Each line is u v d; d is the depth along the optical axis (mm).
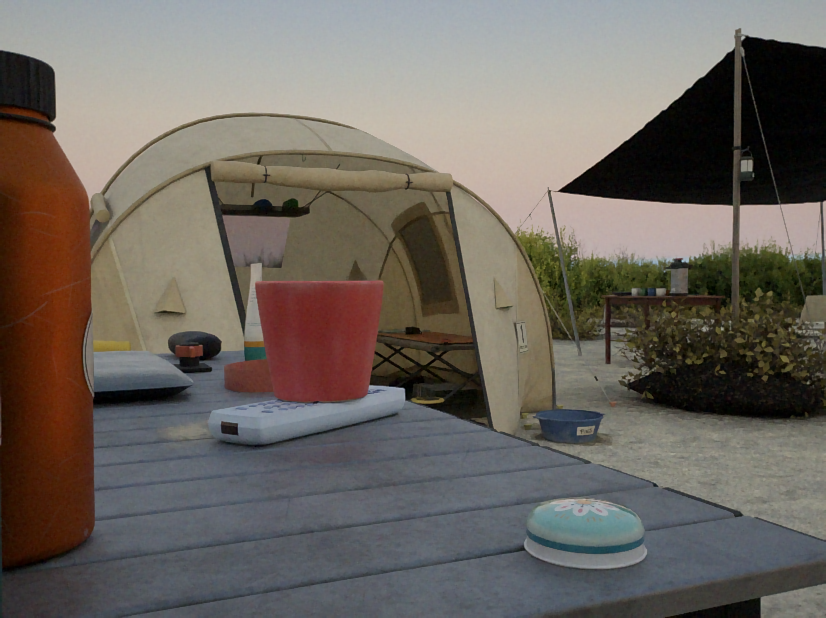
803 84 7520
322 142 4766
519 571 315
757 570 319
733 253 6822
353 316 615
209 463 514
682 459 3766
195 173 4290
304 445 570
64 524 335
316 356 610
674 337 5857
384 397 678
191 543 354
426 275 6774
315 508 407
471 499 422
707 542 350
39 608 284
